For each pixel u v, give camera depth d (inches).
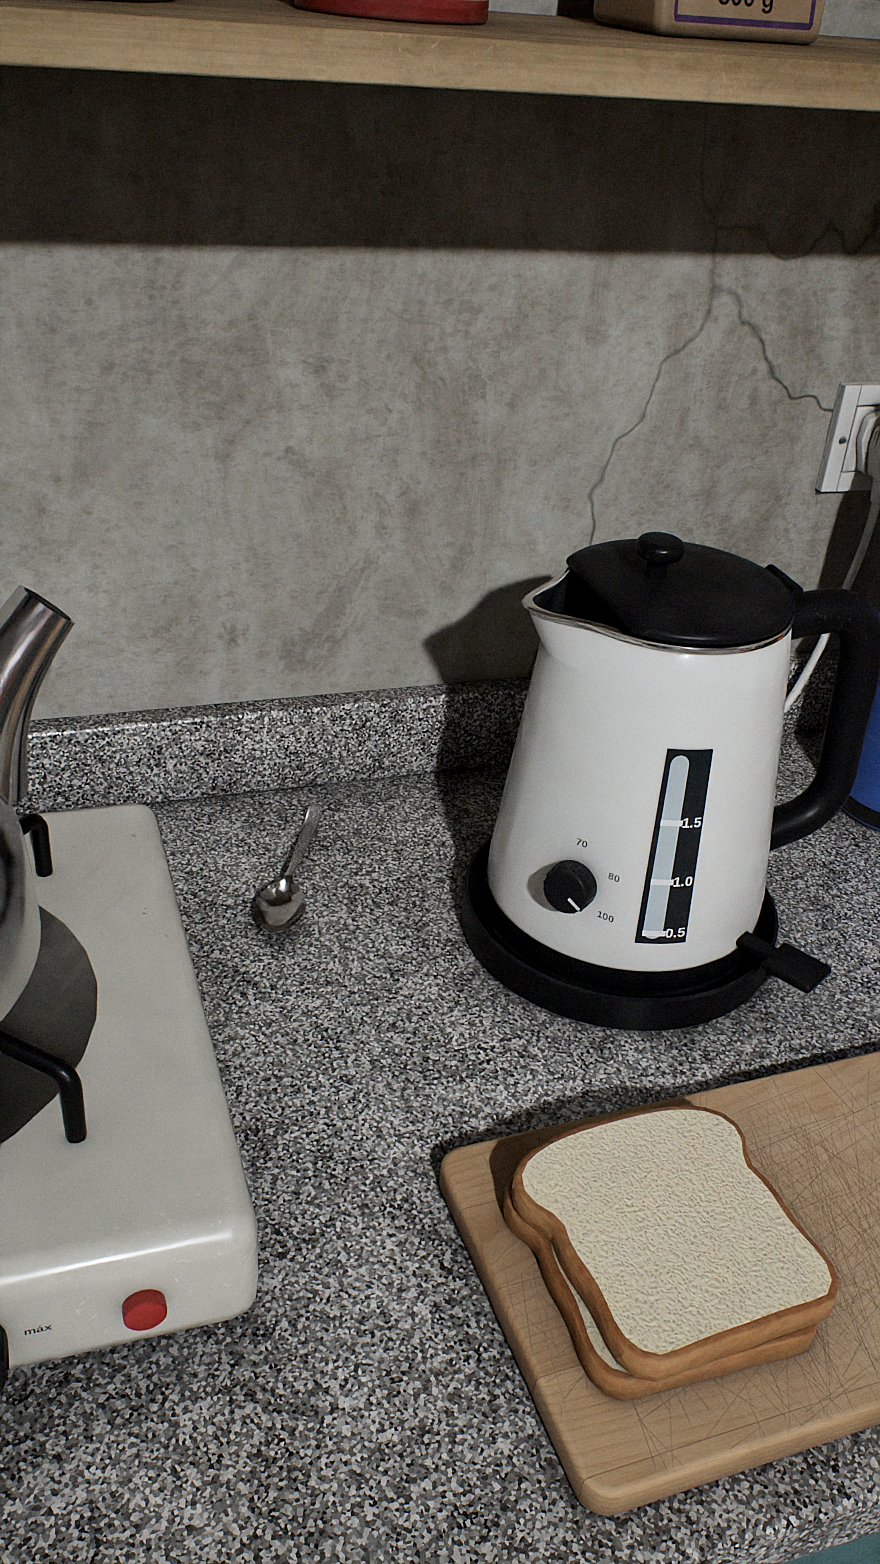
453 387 31.05
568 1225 21.55
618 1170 22.60
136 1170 20.18
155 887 26.04
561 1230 21.46
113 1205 19.61
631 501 34.18
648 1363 19.65
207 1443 19.74
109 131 26.05
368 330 29.72
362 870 31.95
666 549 25.32
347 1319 21.67
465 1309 22.00
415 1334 21.54
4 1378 18.38
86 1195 19.72
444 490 32.37
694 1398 20.27
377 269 29.07
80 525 30.02
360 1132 25.04
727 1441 19.73
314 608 32.97
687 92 21.31
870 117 30.74
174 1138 20.76
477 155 28.46
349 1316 21.72
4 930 19.96
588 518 34.05
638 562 26.49
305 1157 24.43
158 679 32.66
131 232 27.14
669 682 24.79
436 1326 21.69
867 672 28.56
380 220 28.55
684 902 26.90
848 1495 19.83
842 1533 20.08
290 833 33.01
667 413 33.16
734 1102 25.57
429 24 21.69
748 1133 24.92
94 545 30.37
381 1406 20.45
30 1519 18.62
